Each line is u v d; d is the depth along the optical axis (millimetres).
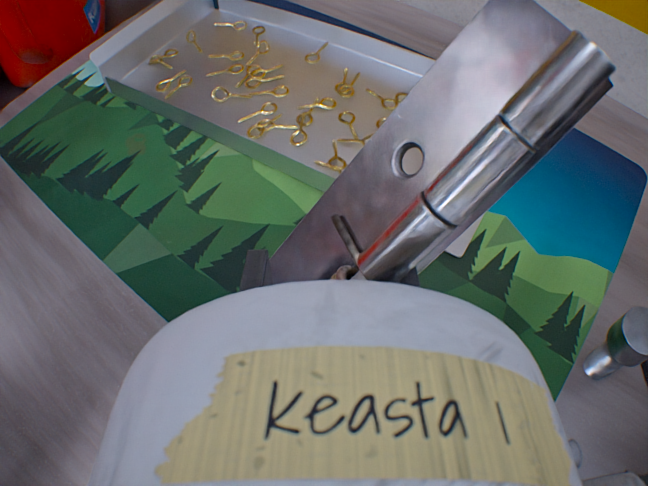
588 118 412
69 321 312
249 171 377
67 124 418
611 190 362
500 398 55
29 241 349
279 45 467
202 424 51
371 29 485
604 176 370
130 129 409
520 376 61
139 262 334
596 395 276
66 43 561
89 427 272
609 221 346
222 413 52
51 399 281
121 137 404
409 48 463
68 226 353
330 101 418
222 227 349
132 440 54
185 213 357
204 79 441
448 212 78
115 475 51
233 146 385
